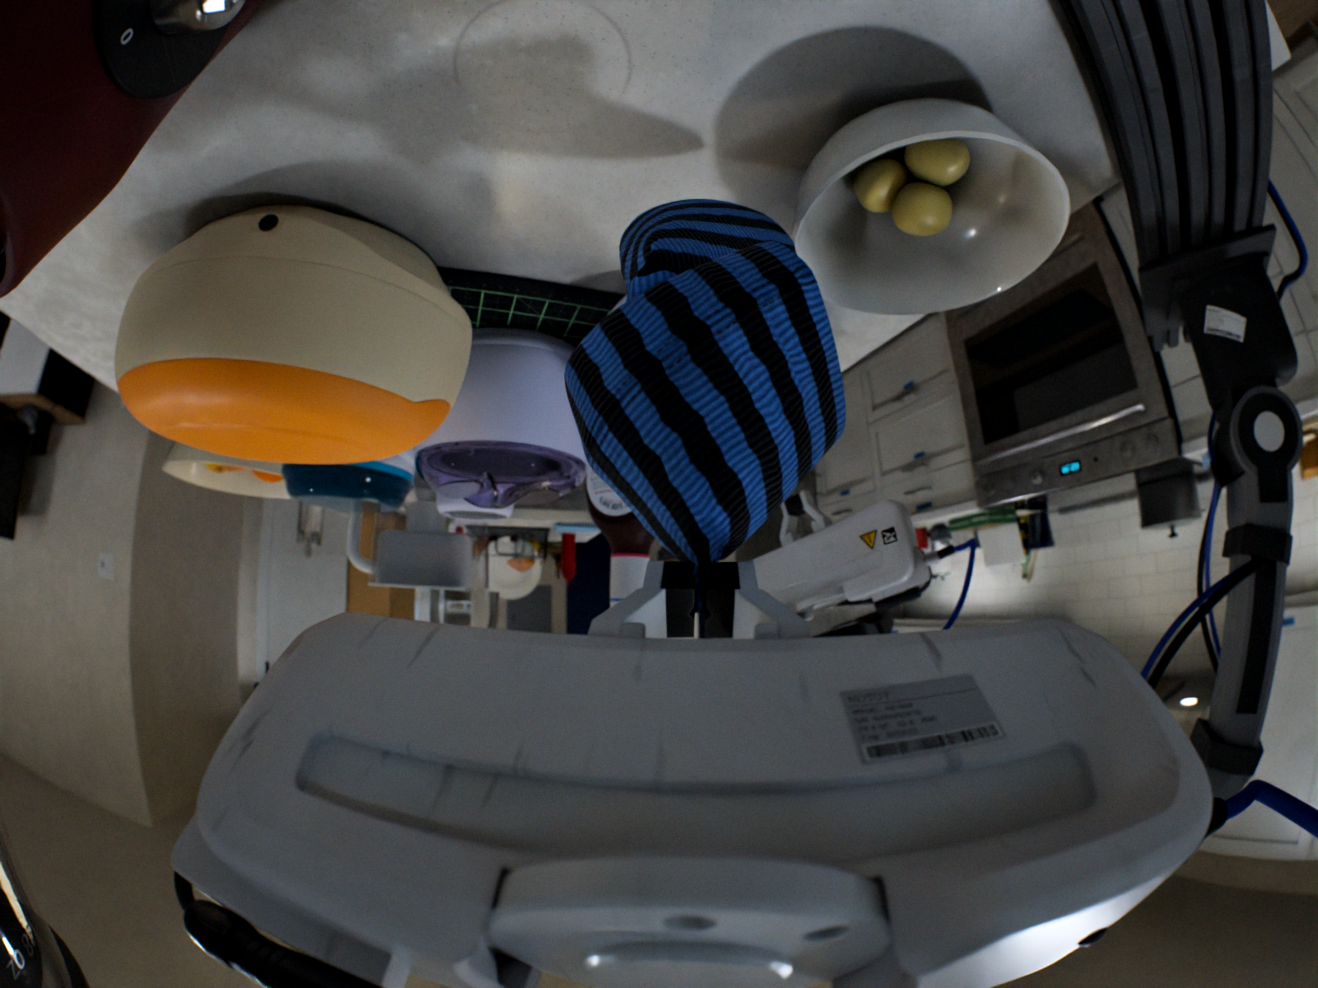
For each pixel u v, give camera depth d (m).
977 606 2.148
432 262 0.308
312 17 0.122
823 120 0.205
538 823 0.066
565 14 0.150
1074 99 0.150
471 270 0.331
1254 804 0.498
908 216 0.214
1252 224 0.140
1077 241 1.082
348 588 1.355
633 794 0.072
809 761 0.073
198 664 1.926
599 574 7.290
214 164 0.182
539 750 0.077
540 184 0.254
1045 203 0.182
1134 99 0.114
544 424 0.405
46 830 0.642
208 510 2.155
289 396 0.220
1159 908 0.669
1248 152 0.098
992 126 0.142
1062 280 1.160
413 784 0.071
